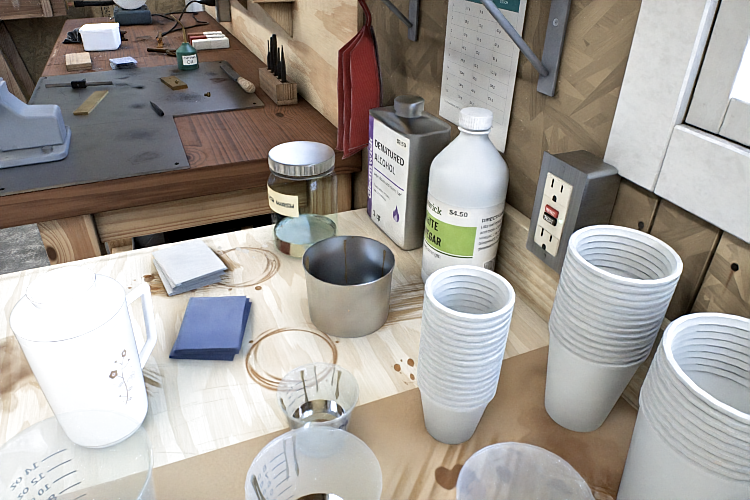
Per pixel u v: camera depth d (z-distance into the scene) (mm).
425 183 668
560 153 495
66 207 881
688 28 379
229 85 1391
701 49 380
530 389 505
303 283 647
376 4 872
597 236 431
